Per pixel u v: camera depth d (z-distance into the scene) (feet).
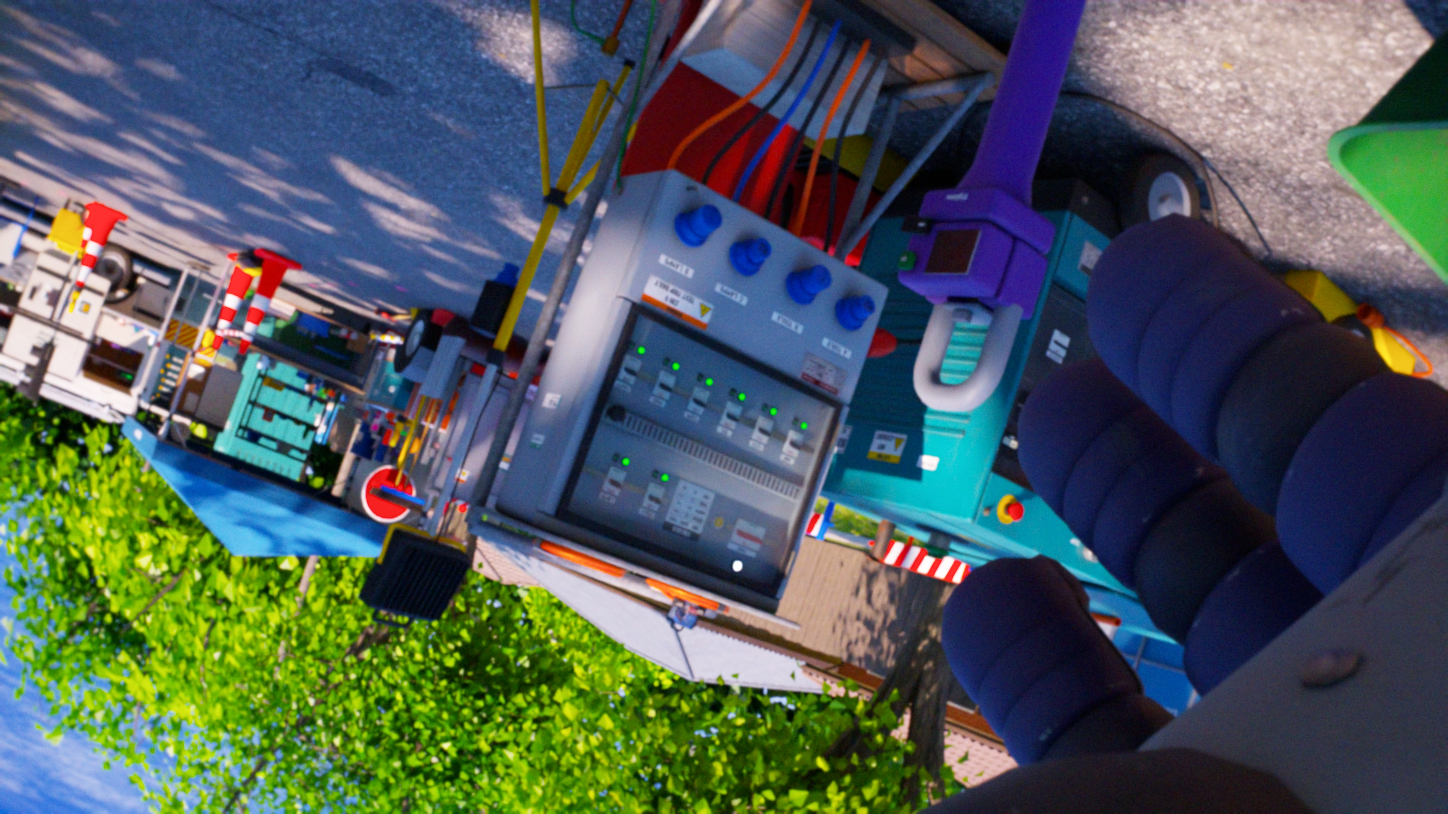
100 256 52.638
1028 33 3.771
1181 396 0.326
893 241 11.217
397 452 48.800
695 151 10.003
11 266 50.833
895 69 9.657
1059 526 9.828
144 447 42.743
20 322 50.847
